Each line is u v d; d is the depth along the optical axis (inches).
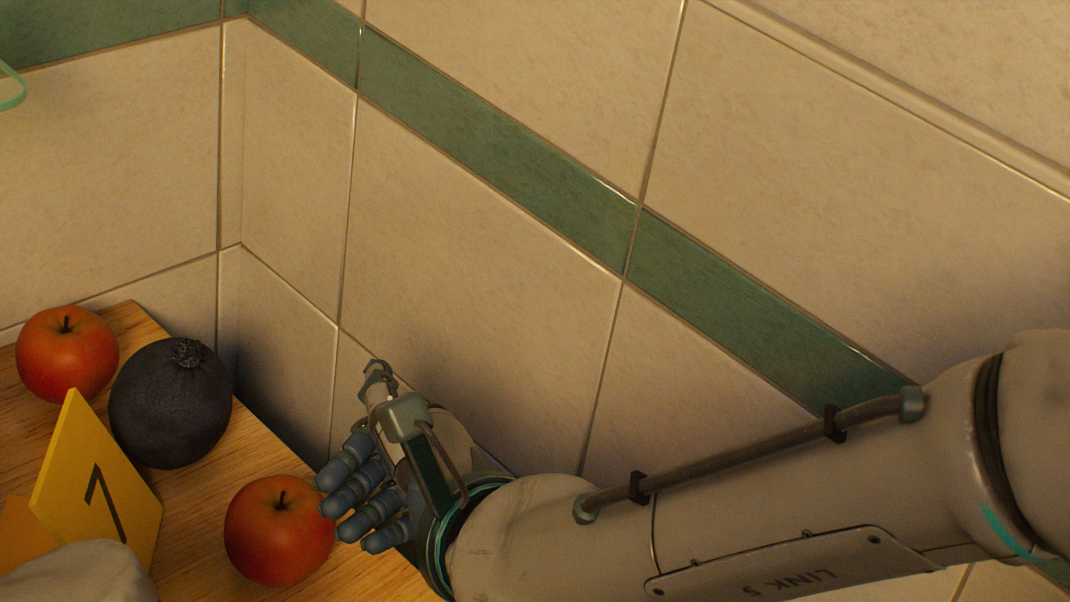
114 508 34.83
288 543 34.23
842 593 31.96
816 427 19.60
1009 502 17.61
